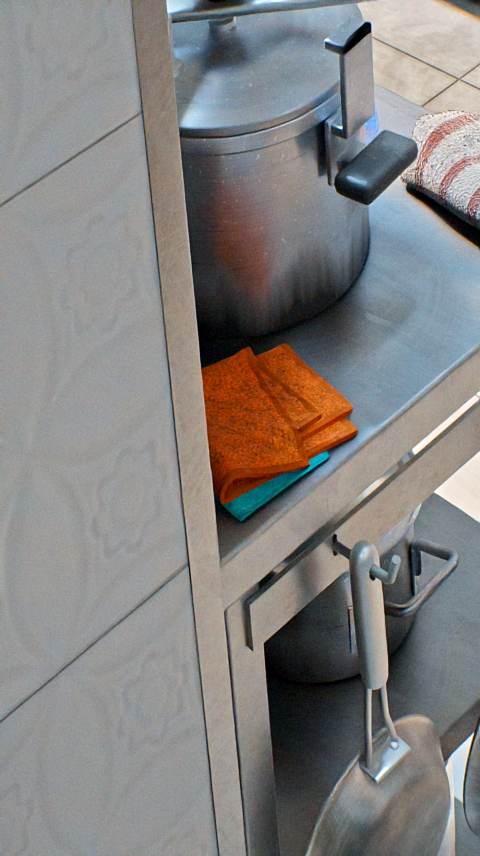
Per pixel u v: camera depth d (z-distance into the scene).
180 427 1.397
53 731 1.404
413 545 1.953
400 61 3.820
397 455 1.653
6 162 1.209
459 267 1.771
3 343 1.254
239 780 1.583
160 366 1.365
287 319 1.721
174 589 1.451
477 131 1.842
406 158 1.663
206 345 1.726
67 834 1.451
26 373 1.277
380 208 1.847
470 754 1.872
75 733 1.422
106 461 1.356
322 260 1.716
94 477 1.353
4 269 1.235
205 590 1.474
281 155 1.647
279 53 1.674
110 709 1.442
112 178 1.277
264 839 1.726
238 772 1.577
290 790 1.861
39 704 1.385
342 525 1.653
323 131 1.664
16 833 1.410
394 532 1.908
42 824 1.427
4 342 1.255
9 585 1.326
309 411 1.623
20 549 1.323
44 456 1.312
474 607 2.006
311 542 1.903
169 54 1.277
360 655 1.664
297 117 1.635
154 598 1.438
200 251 1.684
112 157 1.272
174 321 1.359
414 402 1.648
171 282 1.344
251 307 1.707
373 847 1.715
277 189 1.660
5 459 1.287
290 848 1.813
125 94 1.263
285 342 1.718
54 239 1.258
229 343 1.725
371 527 1.684
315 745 1.897
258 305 1.707
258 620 1.611
